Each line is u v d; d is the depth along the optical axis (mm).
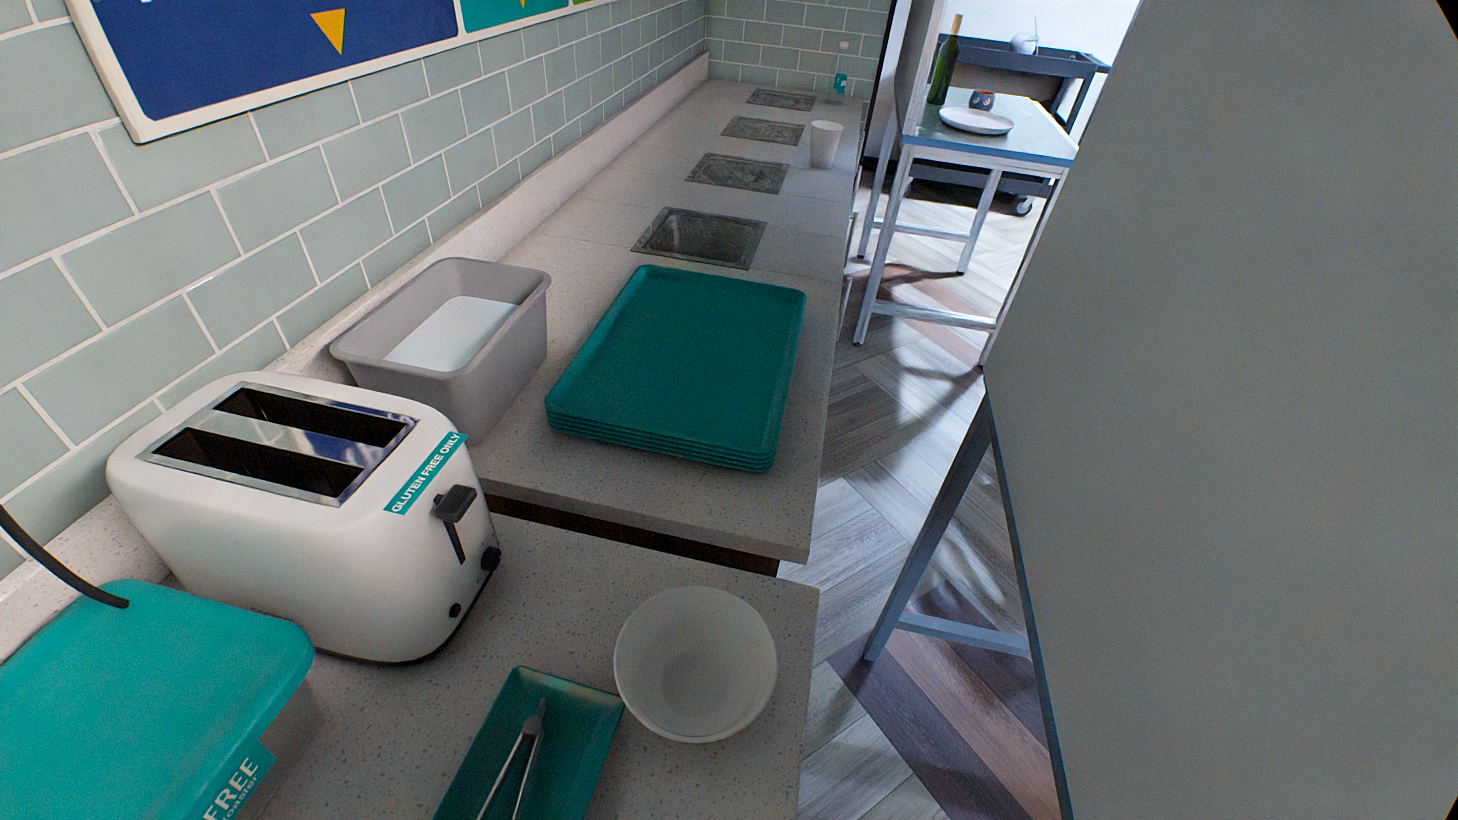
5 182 429
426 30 817
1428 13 274
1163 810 365
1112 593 466
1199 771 343
